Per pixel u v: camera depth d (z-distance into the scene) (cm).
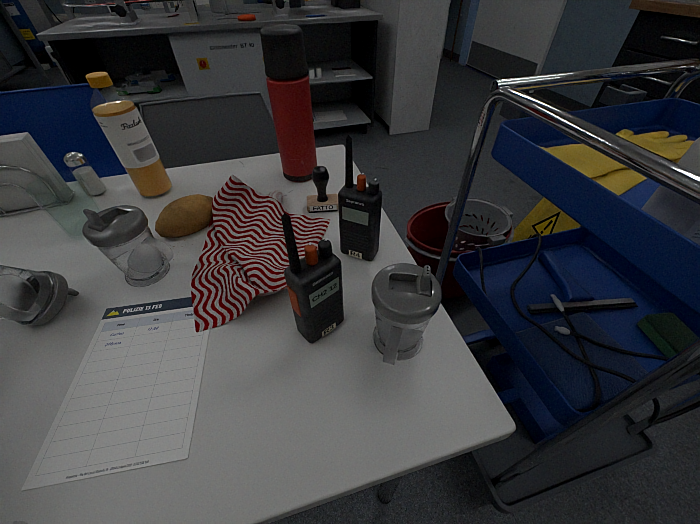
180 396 34.5
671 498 86.1
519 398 85.3
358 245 47.3
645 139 56.6
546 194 46.3
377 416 32.9
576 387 56.8
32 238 54.4
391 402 33.9
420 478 90.1
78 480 29.2
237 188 54.0
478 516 83.9
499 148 53.8
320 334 38.5
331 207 57.9
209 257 50.2
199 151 97.0
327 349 38.5
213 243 52.5
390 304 30.5
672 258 32.7
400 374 36.1
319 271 31.9
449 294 116.2
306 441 31.3
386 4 217.3
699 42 141.2
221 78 203.6
